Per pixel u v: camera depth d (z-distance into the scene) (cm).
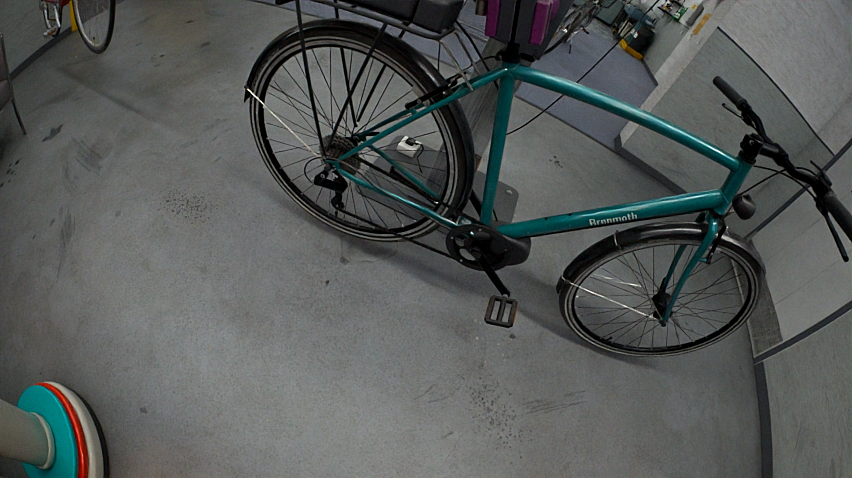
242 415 70.9
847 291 118.3
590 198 190.6
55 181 64.2
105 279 66.4
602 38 576.6
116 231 75.6
